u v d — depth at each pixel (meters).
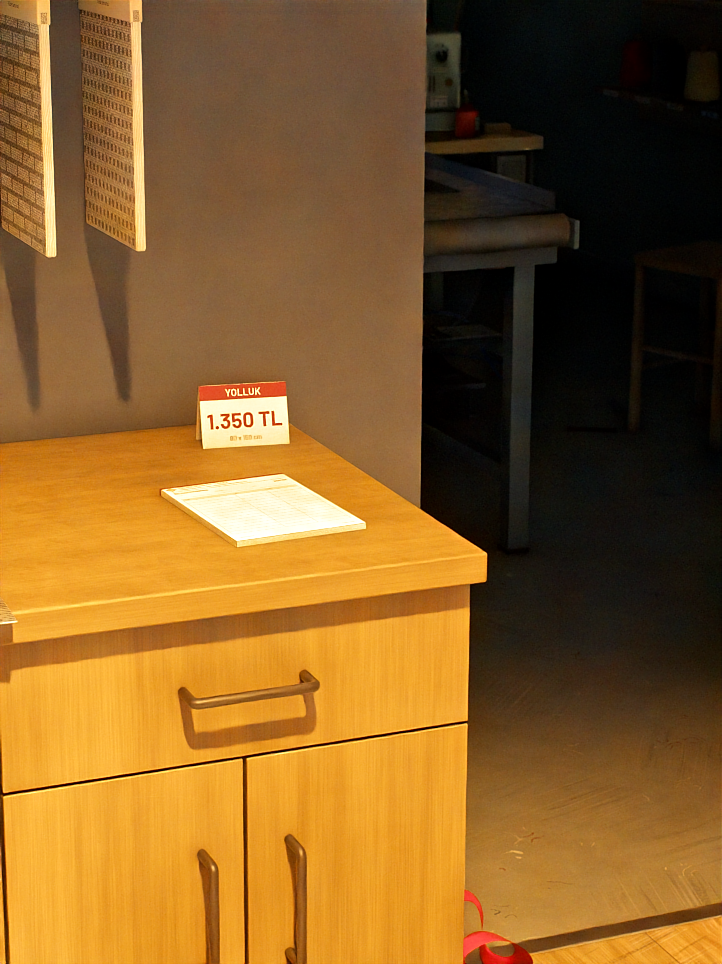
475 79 9.314
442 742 2.359
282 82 2.714
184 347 2.754
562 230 4.916
